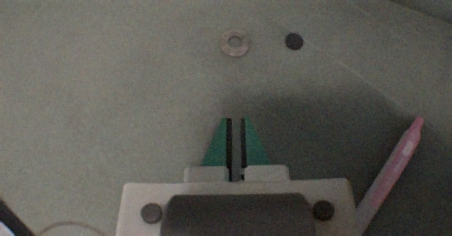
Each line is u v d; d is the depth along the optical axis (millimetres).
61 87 200
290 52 207
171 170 189
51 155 189
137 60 204
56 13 212
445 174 190
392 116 198
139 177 188
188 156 191
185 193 110
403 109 199
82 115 196
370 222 183
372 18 214
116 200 184
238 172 189
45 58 204
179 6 214
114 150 191
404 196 187
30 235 176
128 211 105
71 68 203
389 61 207
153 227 102
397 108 200
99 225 180
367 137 195
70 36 208
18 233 174
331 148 193
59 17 212
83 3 214
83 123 194
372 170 190
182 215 84
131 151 191
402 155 180
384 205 185
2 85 200
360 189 188
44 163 188
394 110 199
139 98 199
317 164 191
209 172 133
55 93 199
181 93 200
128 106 197
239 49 205
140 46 207
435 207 185
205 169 134
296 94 201
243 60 205
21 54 205
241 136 154
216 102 199
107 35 208
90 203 183
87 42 207
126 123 195
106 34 209
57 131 193
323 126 196
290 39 208
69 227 180
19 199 182
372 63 206
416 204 186
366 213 175
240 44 208
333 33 211
